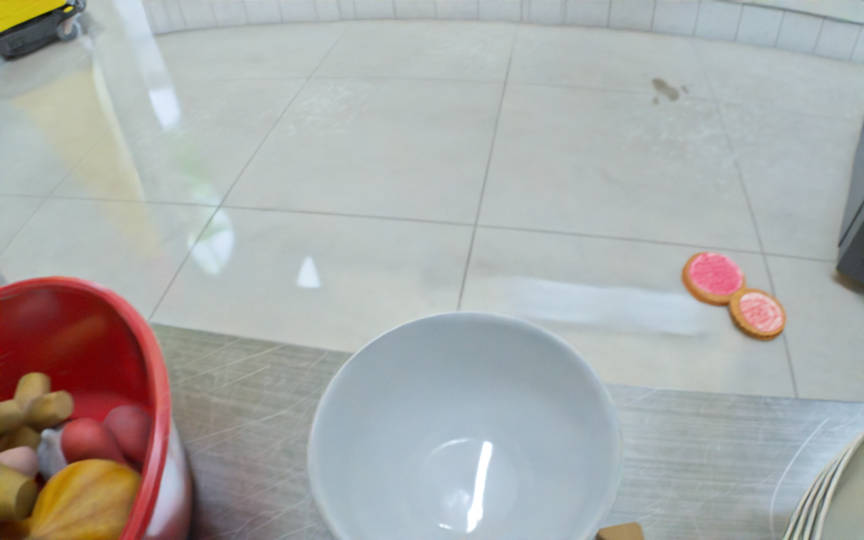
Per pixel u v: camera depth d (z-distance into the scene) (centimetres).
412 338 23.3
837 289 64.0
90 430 25.2
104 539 19.8
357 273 70.8
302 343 63.8
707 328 61.7
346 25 125.2
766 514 25.0
